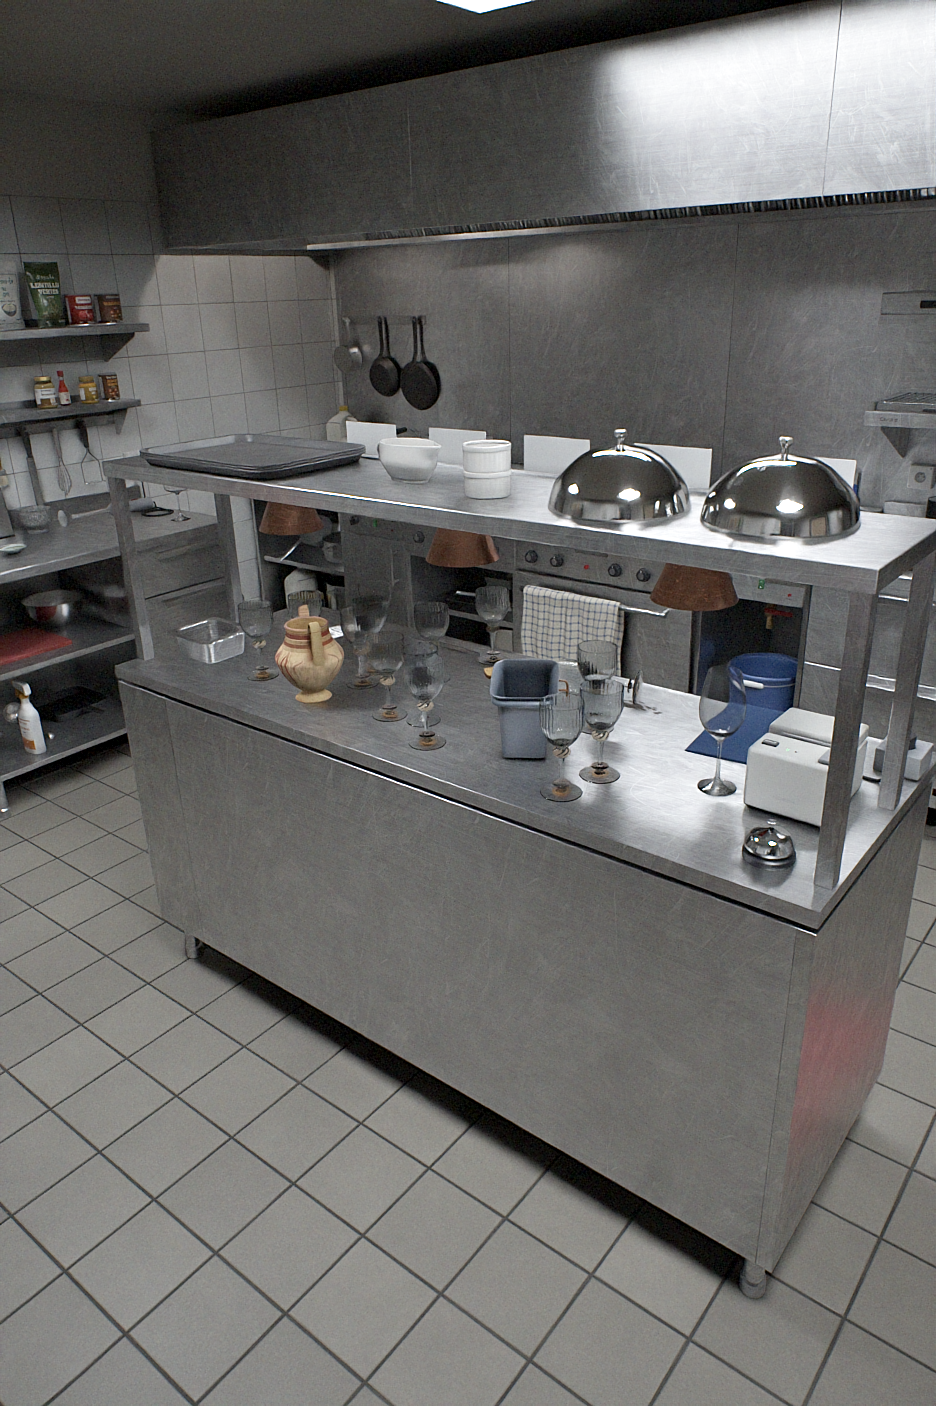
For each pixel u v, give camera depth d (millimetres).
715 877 1523
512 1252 1930
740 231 3685
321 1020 2562
